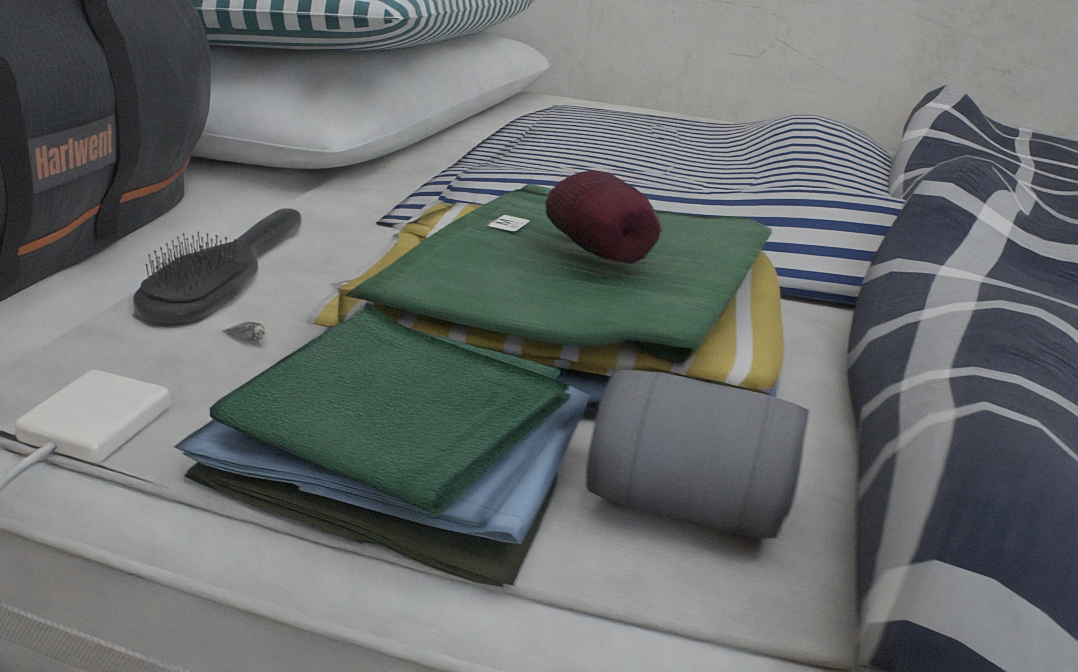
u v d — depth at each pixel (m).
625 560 0.453
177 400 0.551
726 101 1.480
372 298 0.580
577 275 0.629
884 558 0.354
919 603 0.321
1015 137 1.222
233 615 0.445
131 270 0.732
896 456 0.412
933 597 0.320
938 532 0.332
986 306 0.567
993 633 0.308
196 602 0.449
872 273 0.699
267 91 0.930
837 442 0.572
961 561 0.320
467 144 1.144
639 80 1.504
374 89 0.979
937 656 0.312
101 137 0.687
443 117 1.098
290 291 0.705
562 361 0.570
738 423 0.447
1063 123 1.344
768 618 0.422
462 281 0.612
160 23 0.739
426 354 0.529
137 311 0.631
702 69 1.469
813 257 0.784
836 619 0.423
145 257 0.759
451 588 0.435
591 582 0.436
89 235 0.747
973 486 0.336
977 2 1.309
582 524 0.478
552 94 1.554
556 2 1.485
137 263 0.746
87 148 0.675
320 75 0.970
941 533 0.330
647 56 1.484
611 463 0.451
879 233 0.799
